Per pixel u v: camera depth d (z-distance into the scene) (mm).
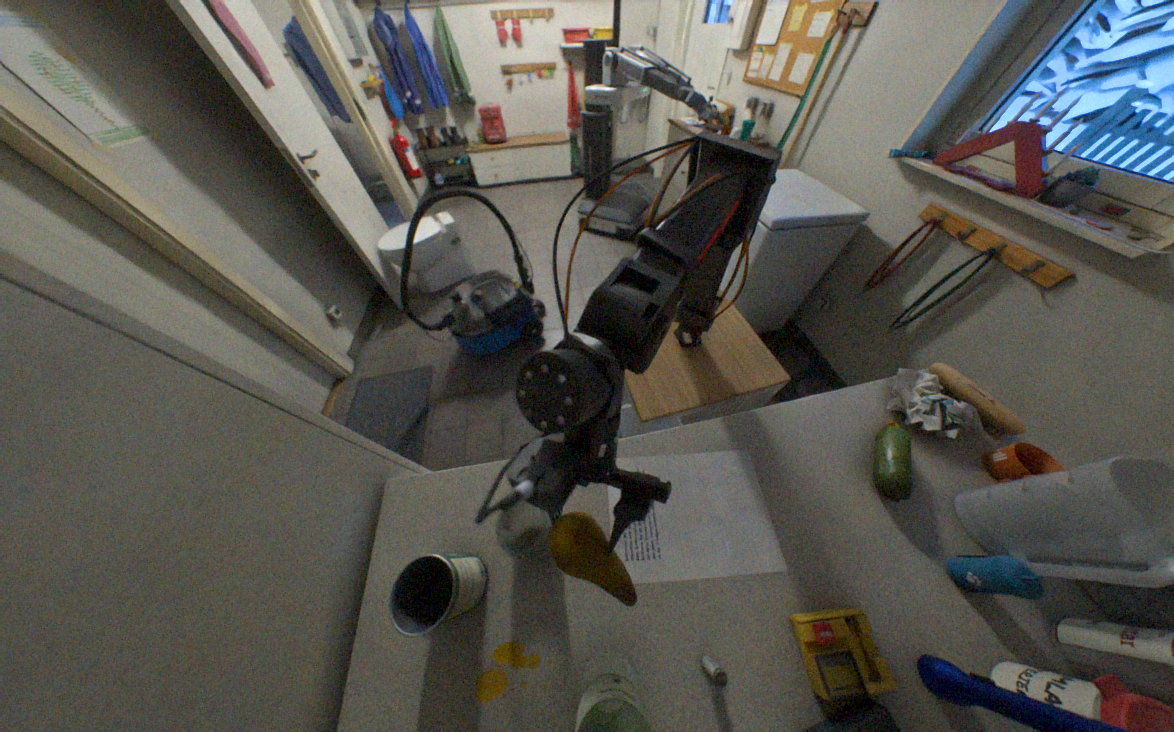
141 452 186
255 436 268
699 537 381
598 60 1670
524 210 2918
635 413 594
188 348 225
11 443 136
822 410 495
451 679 293
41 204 651
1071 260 689
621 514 236
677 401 580
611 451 263
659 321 237
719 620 323
